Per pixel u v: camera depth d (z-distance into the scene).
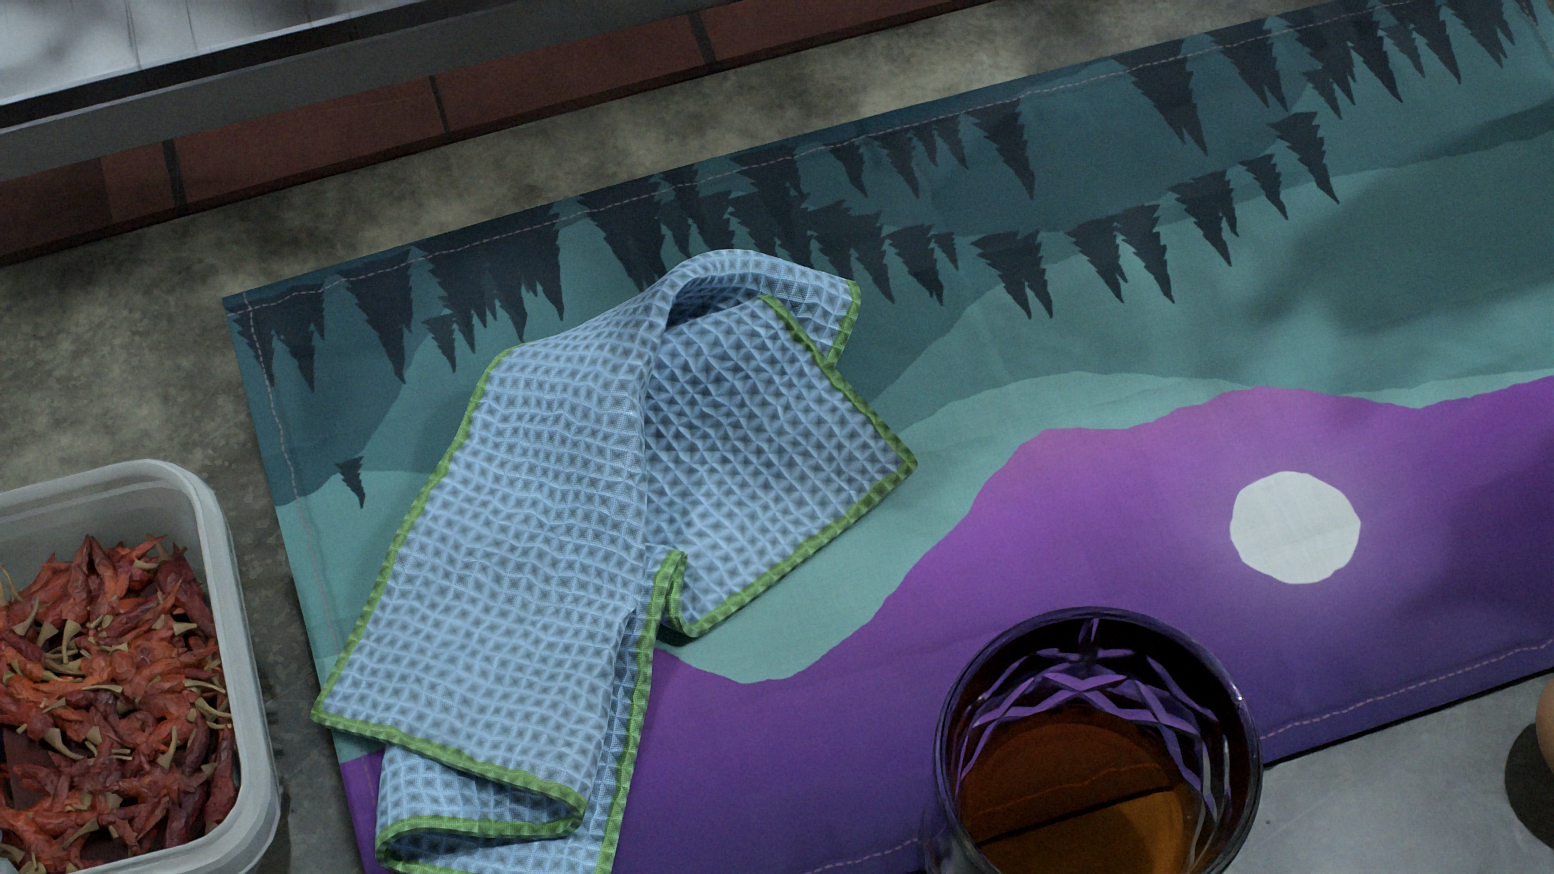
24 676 0.739
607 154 0.862
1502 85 0.864
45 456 0.809
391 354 0.821
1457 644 0.762
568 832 0.733
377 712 0.745
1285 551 0.779
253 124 1.842
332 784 0.752
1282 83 0.866
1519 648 0.761
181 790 0.719
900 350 0.817
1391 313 0.820
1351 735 0.752
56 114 0.918
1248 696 0.755
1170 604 0.771
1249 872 0.732
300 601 0.778
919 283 0.829
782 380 0.793
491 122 1.837
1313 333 0.817
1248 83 0.866
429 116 1.841
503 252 0.839
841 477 0.788
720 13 1.881
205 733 0.729
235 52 0.917
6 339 0.832
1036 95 0.865
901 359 0.815
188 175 1.821
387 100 1.850
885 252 0.836
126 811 0.716
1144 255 0.833
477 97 1.849
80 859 0.712
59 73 0.909
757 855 0.735
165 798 0.720
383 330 0.825
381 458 0.802
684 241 0.839
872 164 0.853
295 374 0.818
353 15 0.919
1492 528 0.781
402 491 0.796
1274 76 0.867
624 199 0.848
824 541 0.781
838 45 0.883
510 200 0.854
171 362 0.826
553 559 0.765
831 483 0.787
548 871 0.731
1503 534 0.780
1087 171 0.850
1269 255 0.832
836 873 0.731
